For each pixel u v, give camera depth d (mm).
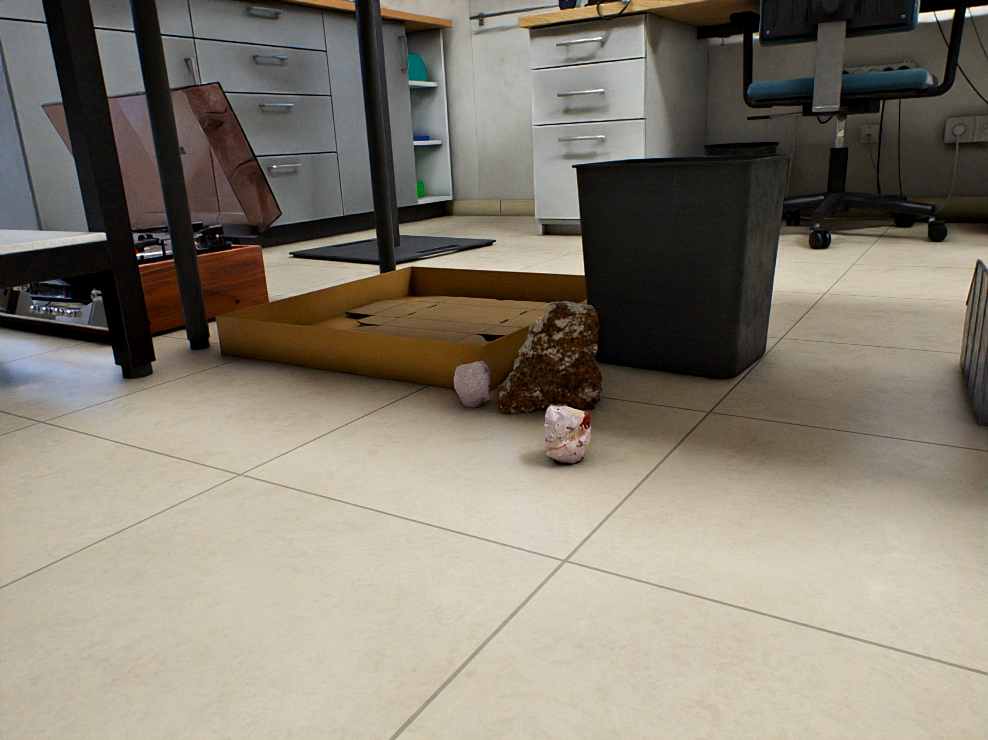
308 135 2909
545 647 533
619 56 2490
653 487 767
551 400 989
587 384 979
